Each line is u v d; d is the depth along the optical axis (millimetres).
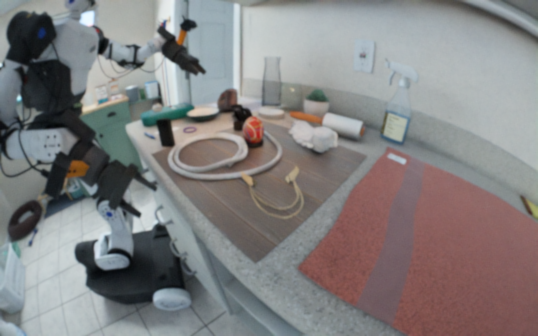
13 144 151
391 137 458
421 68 395
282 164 337
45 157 203
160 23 1446
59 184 177
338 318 118
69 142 245
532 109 139
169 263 842
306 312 126
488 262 114
